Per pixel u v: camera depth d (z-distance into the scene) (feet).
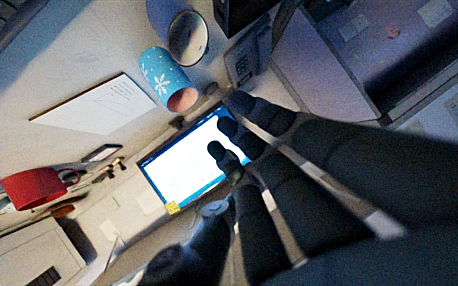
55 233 1.746
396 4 1.652
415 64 1.657
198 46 0.664
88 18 0.417
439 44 1.637
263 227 0.182
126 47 0.578
